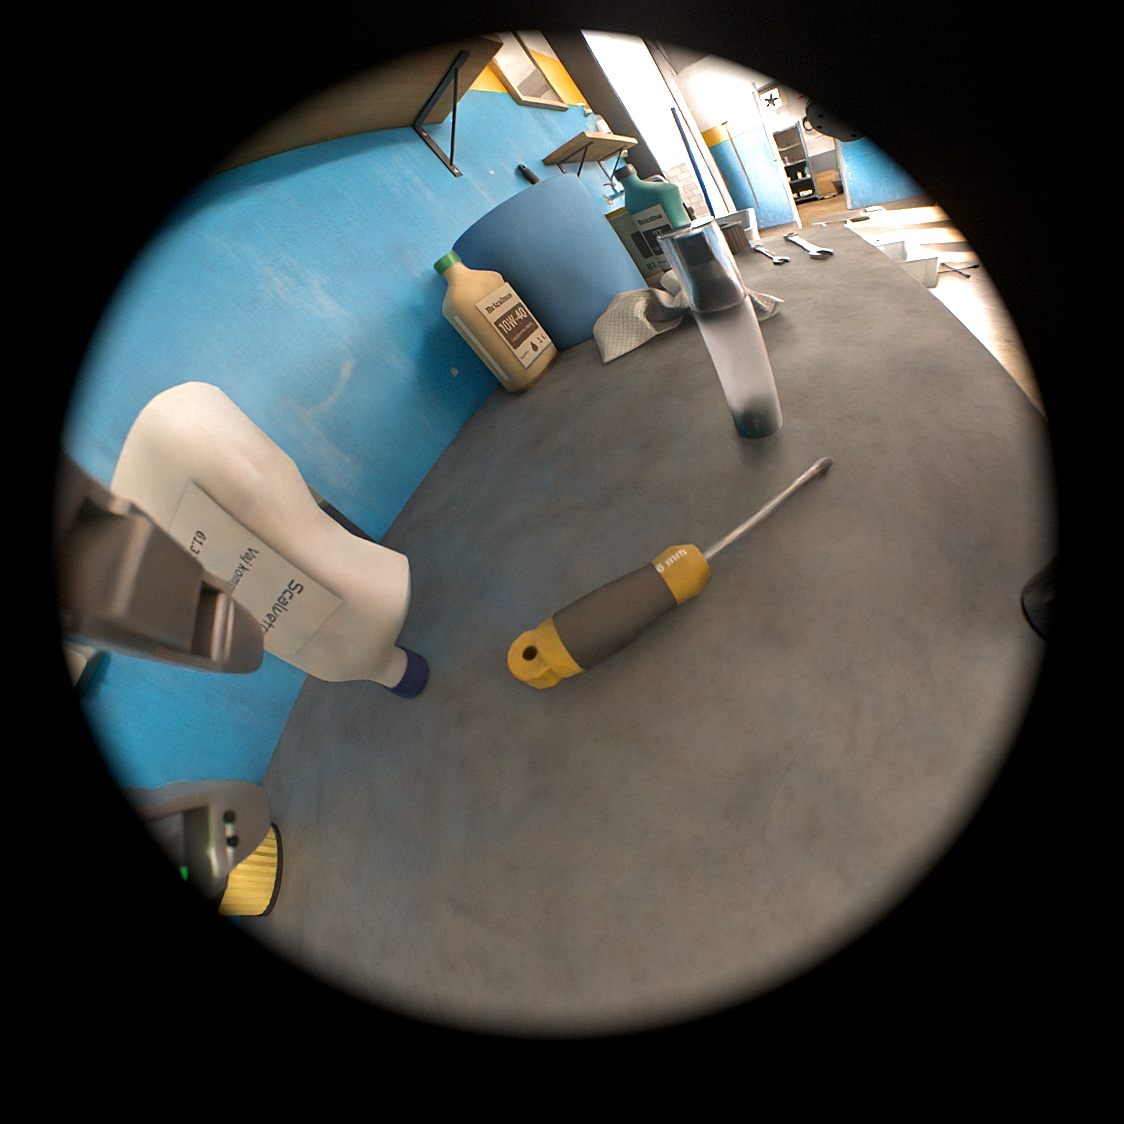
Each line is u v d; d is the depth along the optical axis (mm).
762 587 142
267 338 290
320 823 188
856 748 77
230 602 67
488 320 389
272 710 319
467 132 416
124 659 176
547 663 151
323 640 157
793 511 152
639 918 76
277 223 247
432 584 301
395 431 457
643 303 344
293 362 326
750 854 75
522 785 144
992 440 84
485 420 491
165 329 187
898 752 65
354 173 297
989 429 86
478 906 103
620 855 99
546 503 276
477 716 187
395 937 100
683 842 92
